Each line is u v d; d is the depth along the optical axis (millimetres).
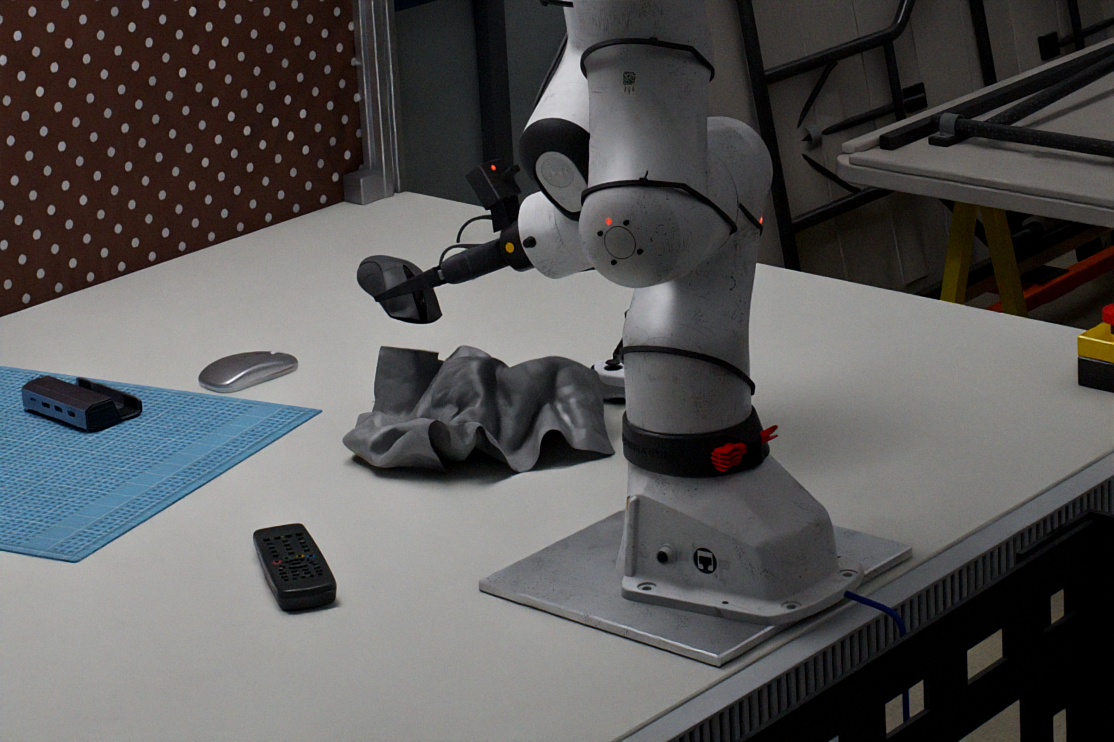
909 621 2509
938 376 3031
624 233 2372
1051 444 2828
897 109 4892
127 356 3218
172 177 3558
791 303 3290
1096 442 2827
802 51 4751
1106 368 2957
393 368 2985
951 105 4671
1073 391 2969
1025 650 800
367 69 3776
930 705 765
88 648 2471
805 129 4742
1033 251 5159
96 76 3451
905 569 2553
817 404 2967
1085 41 5391
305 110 3719
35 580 2619
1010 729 3939
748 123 4633
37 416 3034
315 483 2819
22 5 3356
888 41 4876
